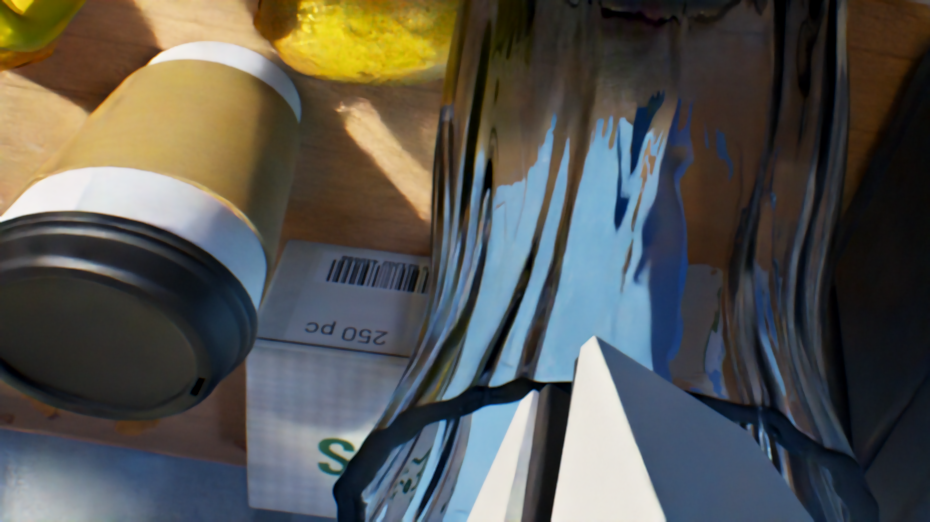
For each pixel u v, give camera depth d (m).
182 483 0.522
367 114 0.390
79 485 0.513
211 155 0.325
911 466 0.291
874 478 0.312
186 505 0.515
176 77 0.349
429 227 0.418
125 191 0.304
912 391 0.306
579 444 0.123
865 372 0.337
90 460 0.523
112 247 0.290
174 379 0.309
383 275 0.416
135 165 0.311
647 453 0.111
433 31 0.316
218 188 0.317
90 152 0.317
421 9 0.314
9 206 0.322
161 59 0.367
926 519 0.287
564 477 0.119
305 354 0.387
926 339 0.301
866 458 0.324
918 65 0.366
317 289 0.407
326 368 0.390
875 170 0.370
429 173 0.404
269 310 0.398
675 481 0.108
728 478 0.121
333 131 0.395
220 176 0.321
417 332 0.397
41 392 0.315
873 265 0.351
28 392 0.315
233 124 0.339
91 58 0.383
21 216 0.295
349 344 0.390
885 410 0.316
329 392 0.397
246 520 0.514
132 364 0.307
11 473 0.512
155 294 0.289
